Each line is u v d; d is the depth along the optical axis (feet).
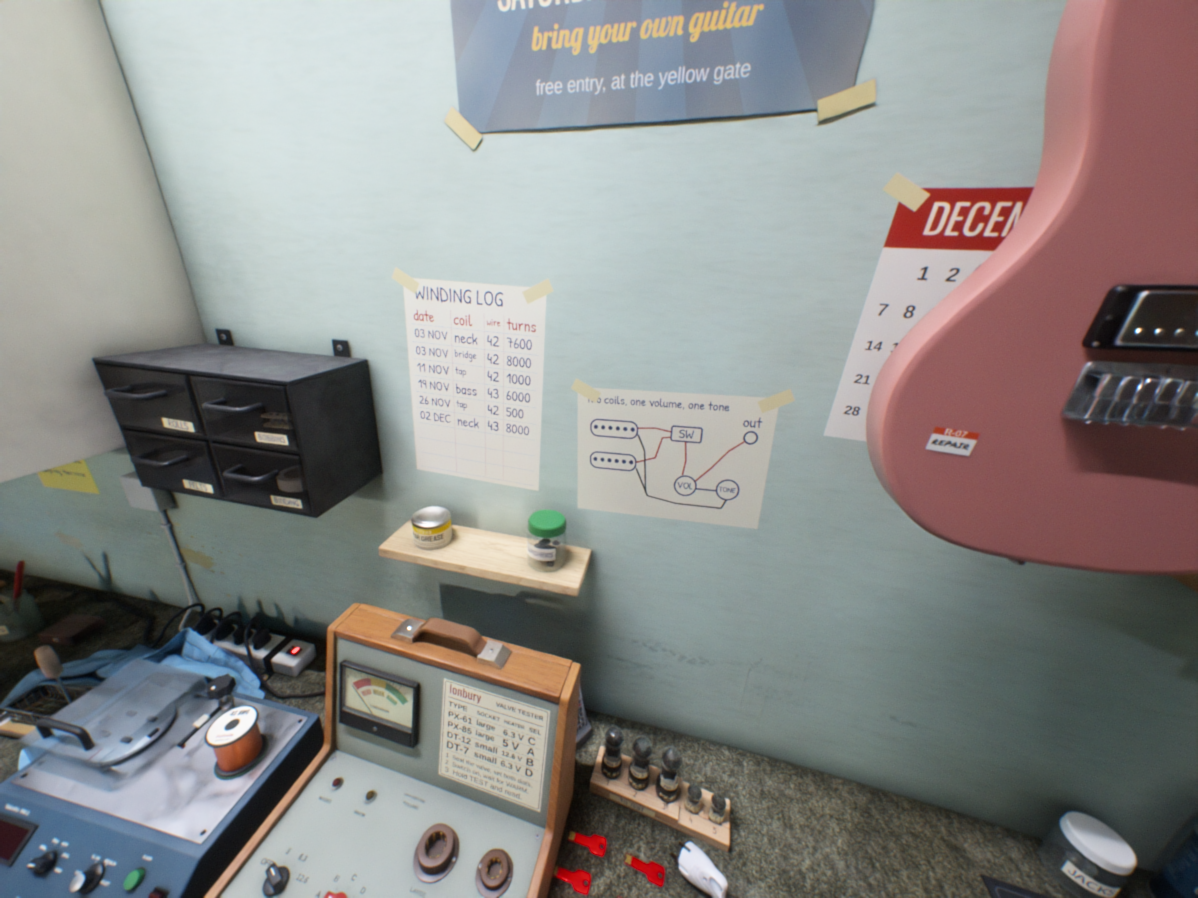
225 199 2.117
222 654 2.806
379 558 2.728
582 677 2.667
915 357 1.277
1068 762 2.093
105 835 1.892
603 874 2.016
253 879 1.759
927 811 2.323
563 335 1.952
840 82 1.440
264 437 1.916
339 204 1.989
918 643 2.061
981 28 1.339
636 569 2.295
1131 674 1.886
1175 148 1.032
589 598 2.438
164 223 2.204
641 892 1.967
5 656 3.016
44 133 1.815
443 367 2.147
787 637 2.221
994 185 1.444
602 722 2.665
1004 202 1.450
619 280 1.814
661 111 1.574
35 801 1.993
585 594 2.435
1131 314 1.110
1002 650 1.978
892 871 2.092
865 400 1.746
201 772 2.079
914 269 1.562
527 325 1.971
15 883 1.849
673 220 1.690
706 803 2.240
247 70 1.884
